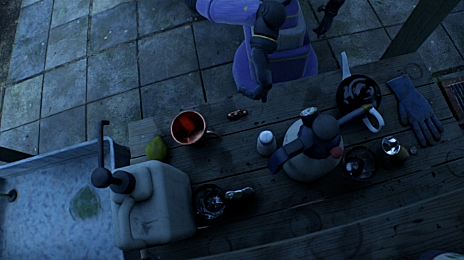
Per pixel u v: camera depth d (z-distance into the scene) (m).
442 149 0.658
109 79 1.943
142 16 2.106
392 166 0.666
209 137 0.731
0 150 1.028
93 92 1.927
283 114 0.757
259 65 0.571
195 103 1.769
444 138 0.666
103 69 1.984
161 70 1.896
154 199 0.491
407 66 0.750
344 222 0.641
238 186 0.709
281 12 0.545
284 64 1.349
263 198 0.690
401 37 0.863
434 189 0.630
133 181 0.470
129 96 1.864
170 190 0.537
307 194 0.677
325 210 0.658
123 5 2.192
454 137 0.663
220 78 1.805
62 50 2.133
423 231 0.342
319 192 0.675
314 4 1.907
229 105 0.789
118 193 0.451
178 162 0.754
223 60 1.848
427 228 0.343
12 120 1.974
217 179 0.736
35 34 2.272
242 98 0.790
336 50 1.754
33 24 2.328
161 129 0.795
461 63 1.598
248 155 0.733
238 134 0.756
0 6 2.541
